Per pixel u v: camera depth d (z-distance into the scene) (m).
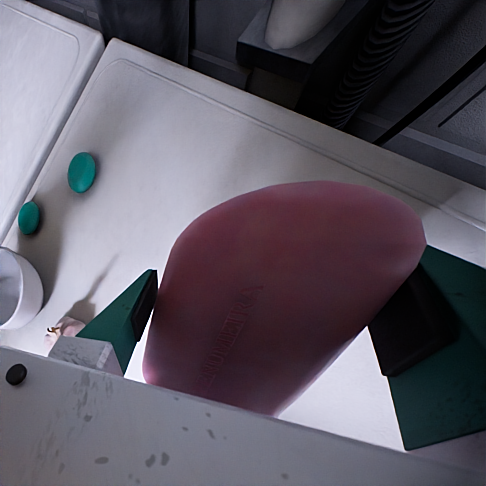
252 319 0.055
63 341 0.069
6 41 0.282
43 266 0.263
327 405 0.134
